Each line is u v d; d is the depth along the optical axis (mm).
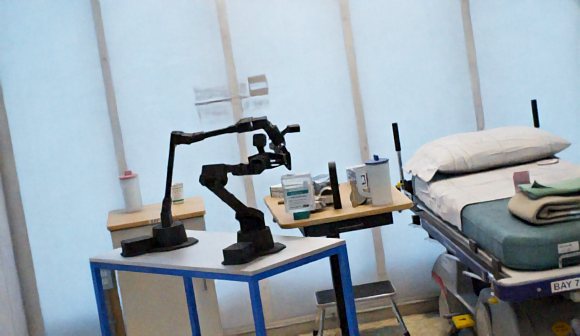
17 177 7371
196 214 6996
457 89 7561
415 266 7648
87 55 7341
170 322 7059
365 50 7486
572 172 6613
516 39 7564
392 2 7473
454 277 6828
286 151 5942
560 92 7621
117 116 7390
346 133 7527
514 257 5570
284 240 5816
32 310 7458
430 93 7549
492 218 5919
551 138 7018
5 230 7190
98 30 7329
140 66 7376
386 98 7528
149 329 7054
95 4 7313
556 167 6802
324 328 7628
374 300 7646
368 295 7202
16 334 6909
